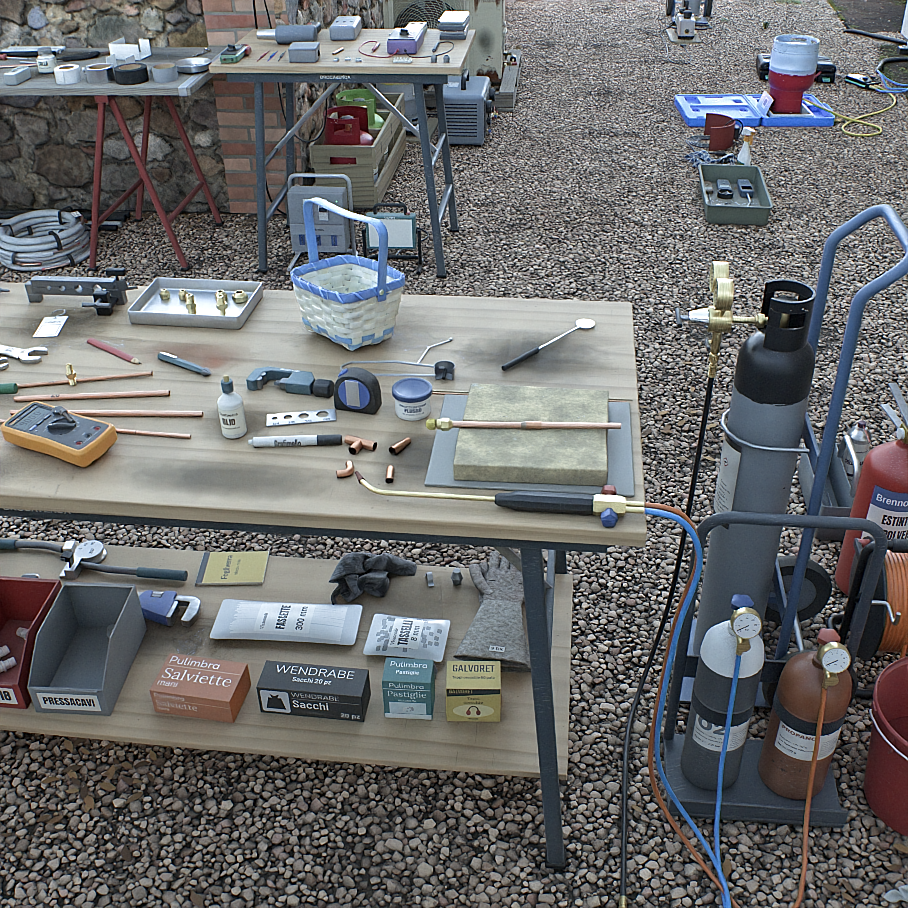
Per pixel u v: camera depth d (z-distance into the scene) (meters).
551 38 7.399
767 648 2.393
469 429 1.557
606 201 4.722
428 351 1.830
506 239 4.380
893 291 3.905
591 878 1.910
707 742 1.973
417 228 4.474
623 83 6.352
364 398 1.642
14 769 2.136
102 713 1.955
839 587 2.540
